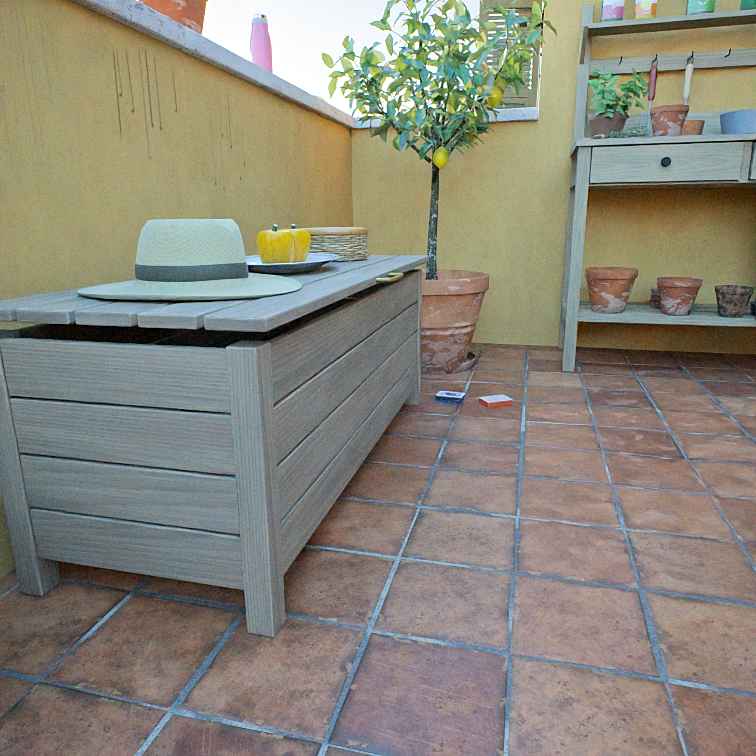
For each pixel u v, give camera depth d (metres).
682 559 1.075
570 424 1.775
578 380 2.238
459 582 1.014
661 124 2.137
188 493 0.860
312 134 2.335
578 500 1.300
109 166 1.241
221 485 0.842
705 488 1.354
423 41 1.933
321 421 1.046
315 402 1.010
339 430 1.150
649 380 2.229
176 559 0.897
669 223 2.573
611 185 2.167
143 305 0.857
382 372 1.466
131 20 1.246
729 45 2.361
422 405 1.963
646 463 1.489
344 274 1.286
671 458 1.517
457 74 1.827
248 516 0.839
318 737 0.715
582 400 1.997
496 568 1.054
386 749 0.698
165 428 0.842
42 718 0.746
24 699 0.776
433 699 0.769
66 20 1.108
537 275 2.764
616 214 2.616
